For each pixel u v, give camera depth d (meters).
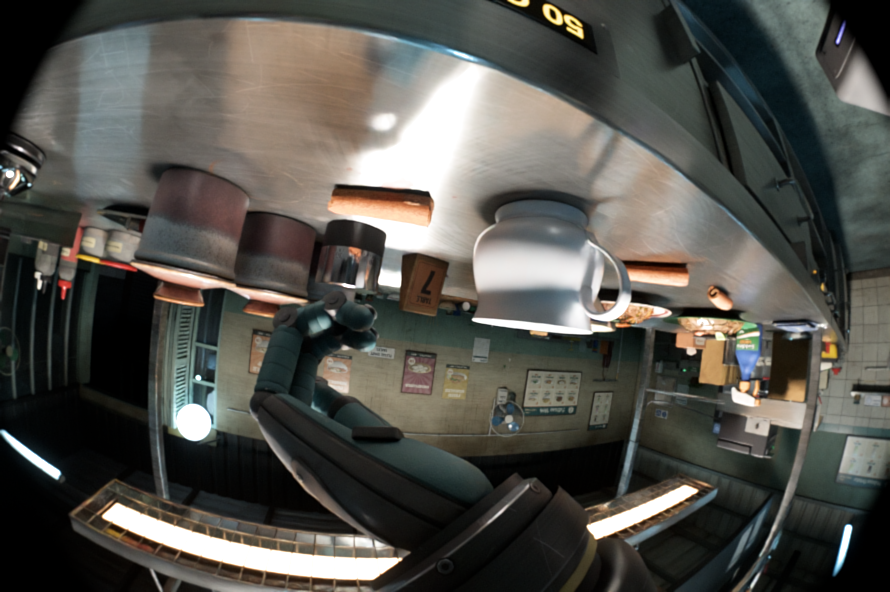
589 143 0.128
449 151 0.157
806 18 0.261
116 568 0.796
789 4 0.266
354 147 0.160
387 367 3.353
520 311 0.185
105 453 1.973
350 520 0.065
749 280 0.266
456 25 0.089
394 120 0.133
